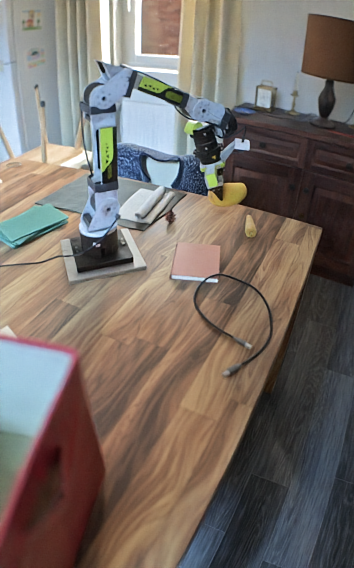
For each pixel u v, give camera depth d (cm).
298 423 148.2
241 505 121.9
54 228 109.3
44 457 31.8
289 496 124.1
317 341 183.8
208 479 56.0
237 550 109.2
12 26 190.3
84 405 42.5
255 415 151.3
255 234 108.9
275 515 118.7
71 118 262.9
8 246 103.0
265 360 75.2
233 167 205.9
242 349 77.3
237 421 64.4
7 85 213.0
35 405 46.8
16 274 93.3
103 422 63.2
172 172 143.3
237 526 115.8
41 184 134.8
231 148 93.7
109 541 47.6
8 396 46.8
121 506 51.9
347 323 194.1
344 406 154.3
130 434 61.7
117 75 71.0
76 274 92.0
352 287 217.9
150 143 256.5
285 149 186.8
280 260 101.8
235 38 187.4
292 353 177.5
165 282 92.8
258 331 81.3
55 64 236.7
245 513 119.5
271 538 112.2
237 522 117.0
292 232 113.4
